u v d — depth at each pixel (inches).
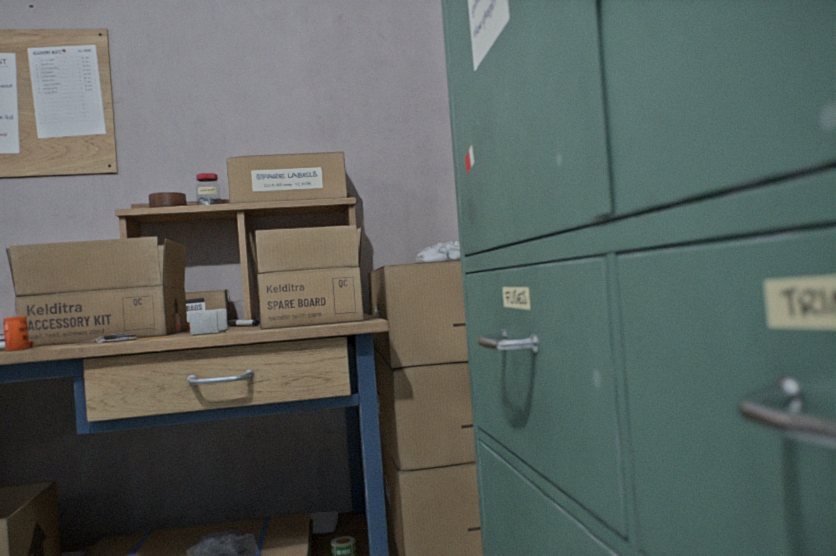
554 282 26.33
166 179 81.89
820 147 12.51
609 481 22.66
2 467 77.98
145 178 81.47
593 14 20.98
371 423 56.08
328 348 54.79
